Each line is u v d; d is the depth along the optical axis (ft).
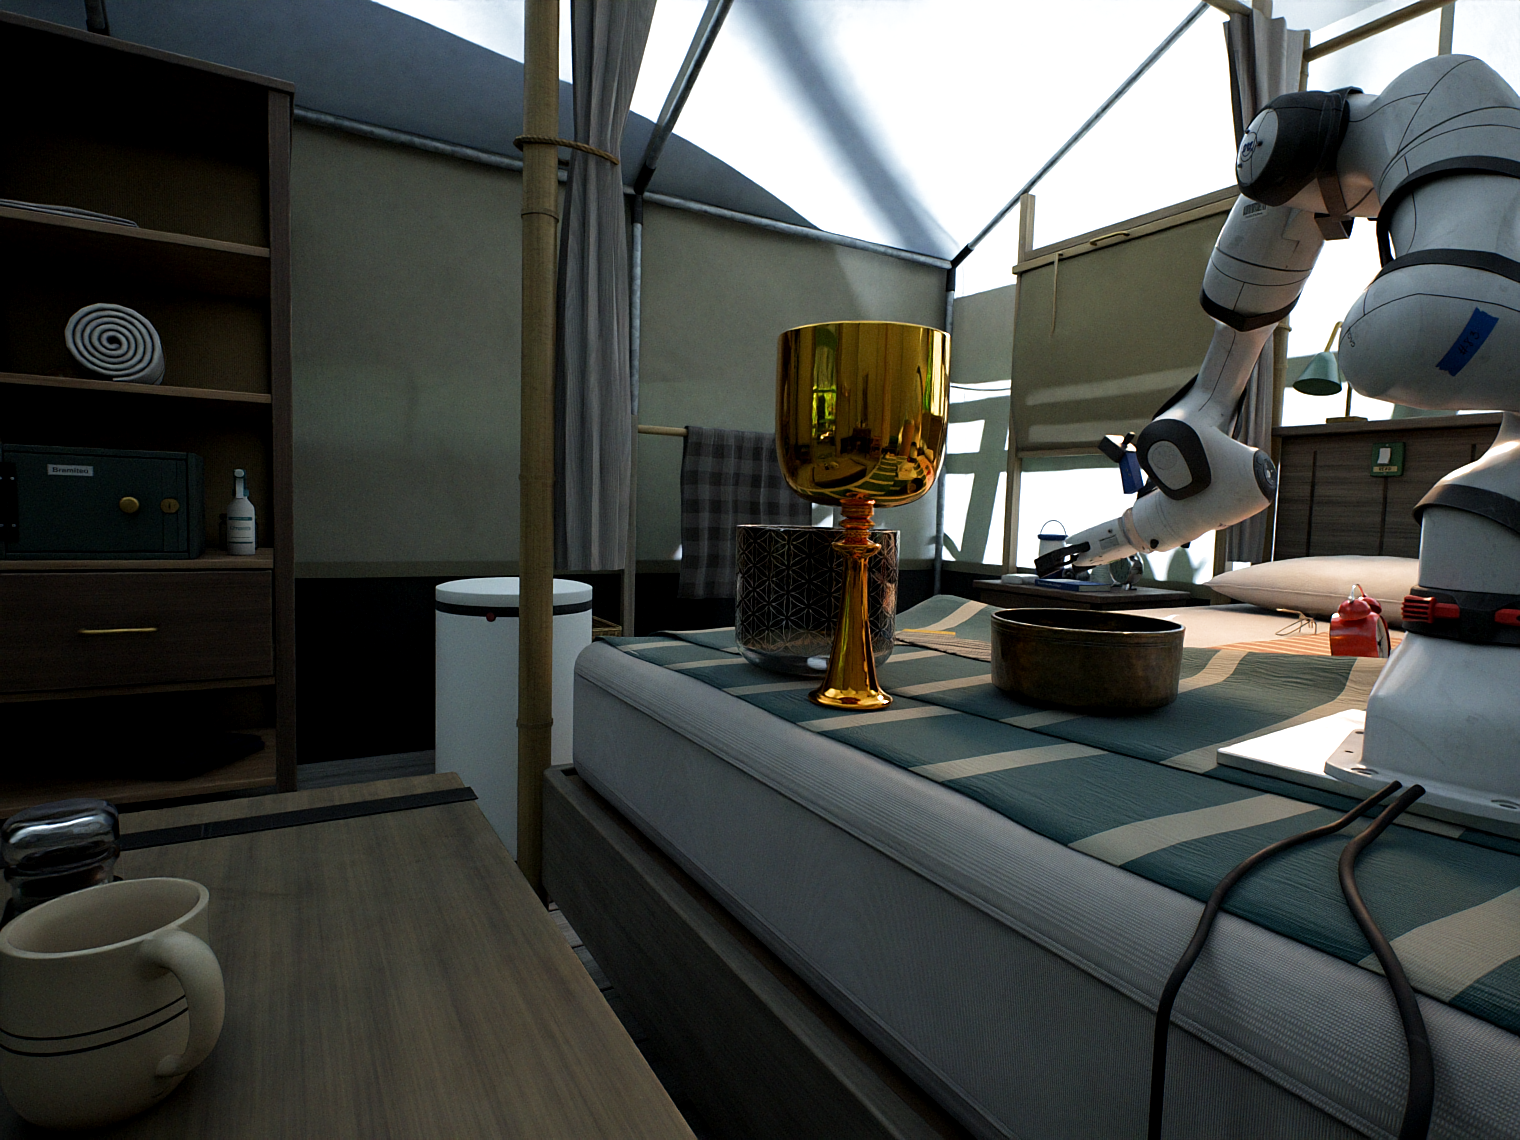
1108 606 7.404
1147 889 1.522
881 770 2.183
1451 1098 1.064
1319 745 2.323
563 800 3.898
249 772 6.218
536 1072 1.494
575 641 5.354
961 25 7.970
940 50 8.187
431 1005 1.683
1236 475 3.555
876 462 2.564
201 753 6.212
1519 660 1.917
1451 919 1.411
